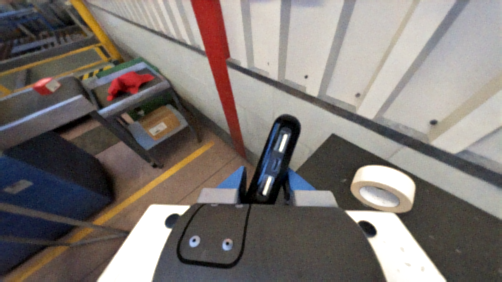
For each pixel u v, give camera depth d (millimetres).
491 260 334
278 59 592
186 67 1324
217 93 1179
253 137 1181
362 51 416
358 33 400
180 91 1972
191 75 1351
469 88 323
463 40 295
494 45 275
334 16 390
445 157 392
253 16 595
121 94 1279
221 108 1302
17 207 721
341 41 433
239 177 101
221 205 53
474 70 306
